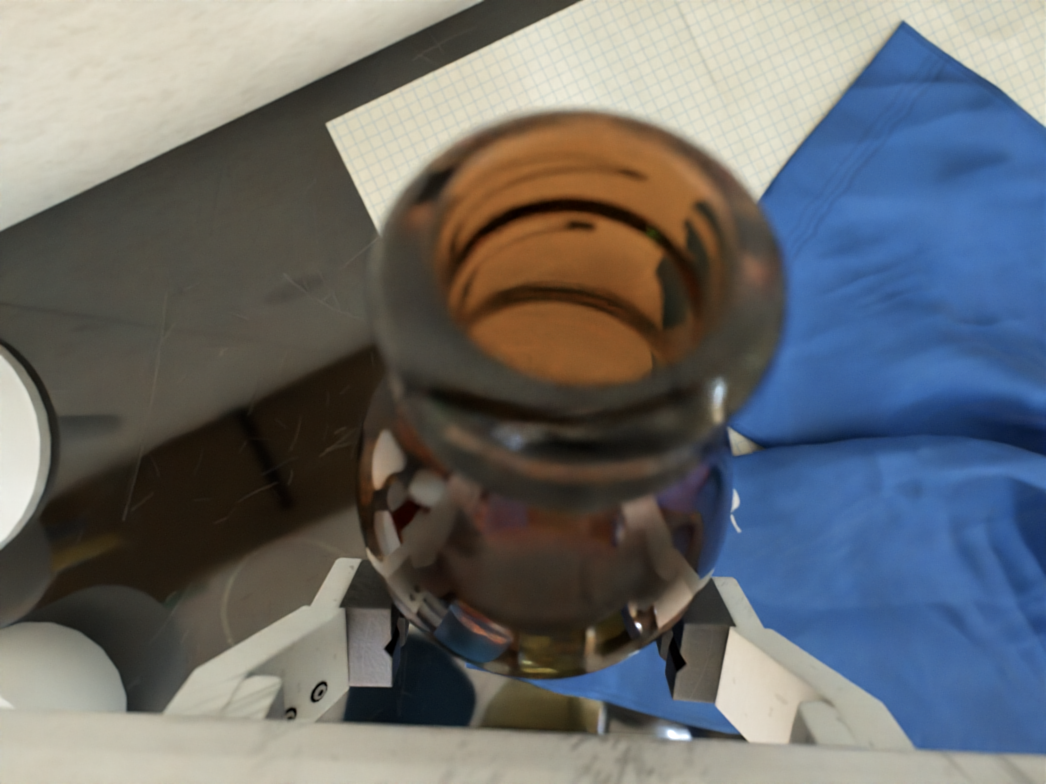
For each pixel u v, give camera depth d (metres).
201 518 0.224
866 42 0.226
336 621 0.099
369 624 0.102
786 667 0.091
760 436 0.225
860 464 0.204
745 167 0.225
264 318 0.223
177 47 0.178
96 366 0.222
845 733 0.079
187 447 0.223
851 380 0.219
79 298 0.222
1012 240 0.225
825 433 0.224
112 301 0.222
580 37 0.224
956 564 0.227
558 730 0.227
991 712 0.227
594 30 0.224
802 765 0.066
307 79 0.221
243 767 0.062
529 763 0.064
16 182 0.201
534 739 0.068
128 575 0.223
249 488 0.224
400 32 0.220
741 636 0.099
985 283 0.225
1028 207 0.225
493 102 0.223
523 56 0.224
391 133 0.223
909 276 0.220
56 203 0.222
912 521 0.220
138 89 0.187
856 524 0.215
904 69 0.224
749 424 0.224
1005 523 0.225
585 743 0.068
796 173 0.224
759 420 0.224
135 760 0.062
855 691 0.087
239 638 0.224
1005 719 0.227
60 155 0.199
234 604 0.224
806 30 0.225
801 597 0.223
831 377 0.222
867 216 0.224
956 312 0.218
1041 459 0.191
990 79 0.227
